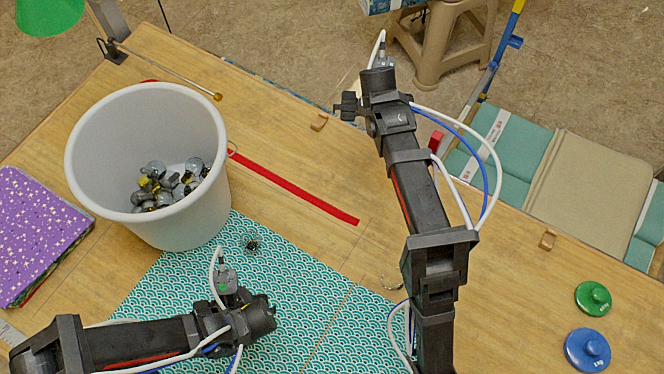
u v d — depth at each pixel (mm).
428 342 842
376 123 859
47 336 681
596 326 1115
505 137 1955
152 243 1131
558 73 2406
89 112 1023
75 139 1001
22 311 1132
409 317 892
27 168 1285
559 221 1790
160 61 1429
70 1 968
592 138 2253
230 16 2561
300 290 1150
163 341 771
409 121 854
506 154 1919
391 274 1166
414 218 757
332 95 2354
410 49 2314
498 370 1077
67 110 1359
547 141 1946
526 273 1167
